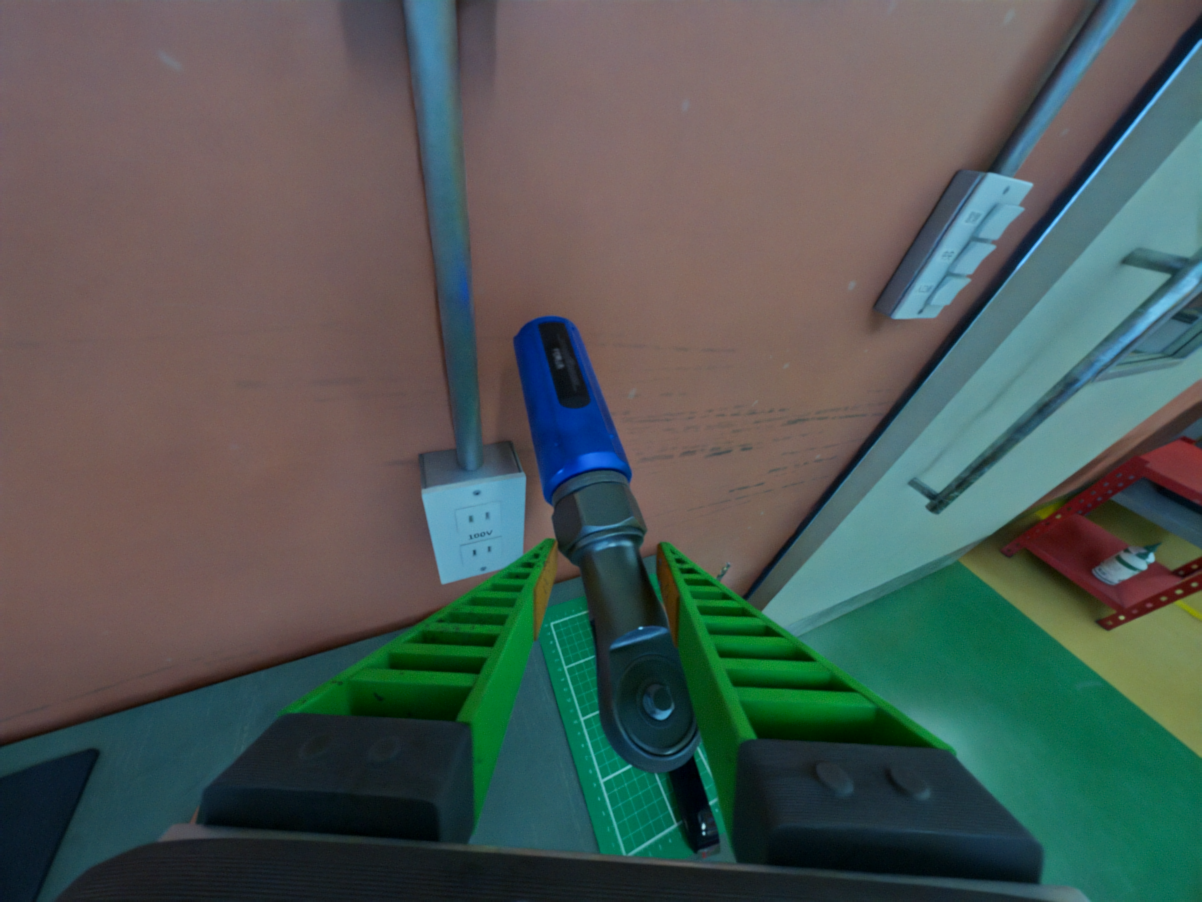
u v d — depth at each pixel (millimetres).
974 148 307
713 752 72
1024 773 1090
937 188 319
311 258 192
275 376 220
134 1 129
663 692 112
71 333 176
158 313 183
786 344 375
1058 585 1673
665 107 208
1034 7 250
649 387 341
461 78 171
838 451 584
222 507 260
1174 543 2024
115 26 131
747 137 234
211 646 341
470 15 160
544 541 150
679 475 455
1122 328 422
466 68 169
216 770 311
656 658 123
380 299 215
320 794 50
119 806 289
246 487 257
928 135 283
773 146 244
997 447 531
